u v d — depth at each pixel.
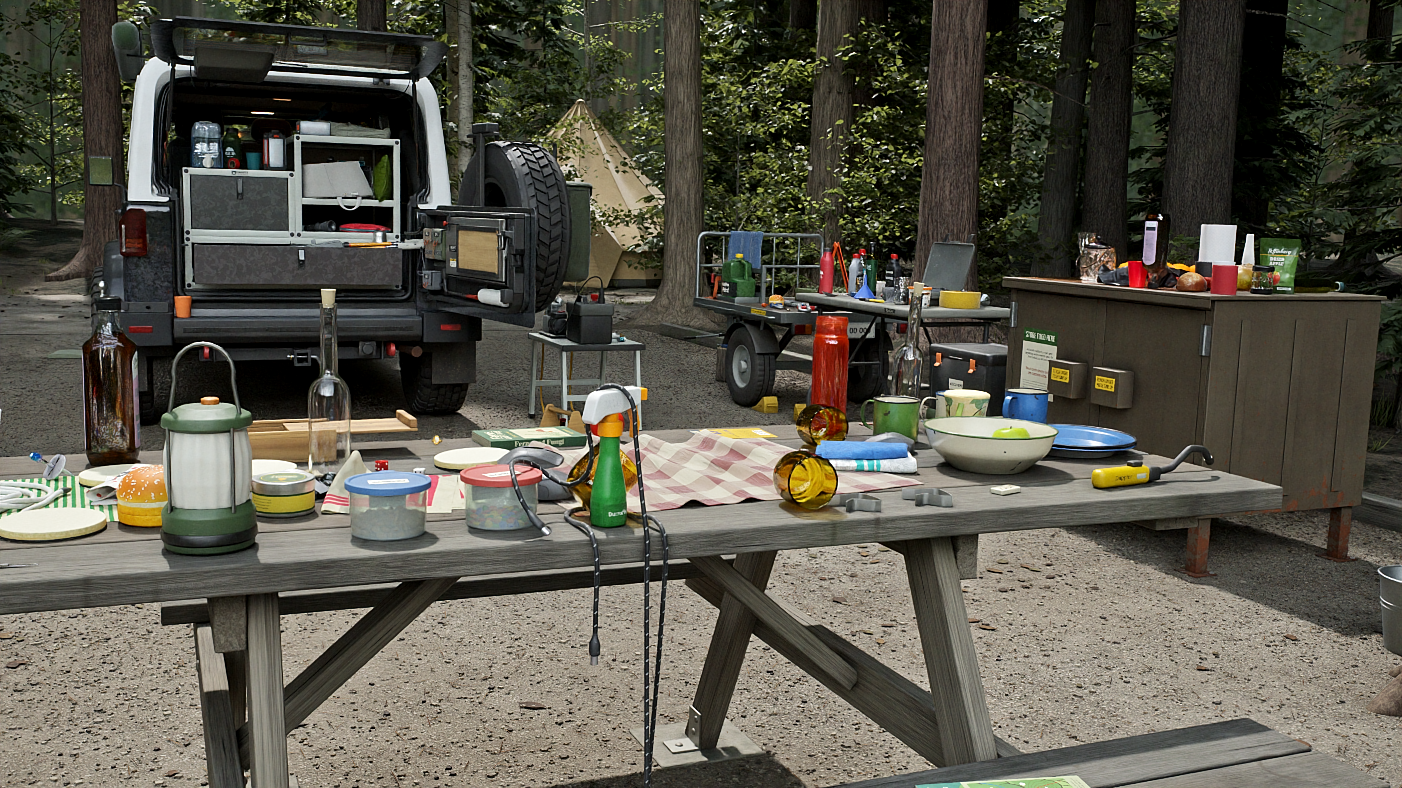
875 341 8.031
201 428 1.497
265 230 6.297
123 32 6.200
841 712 3.076
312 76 6.239
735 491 1.924
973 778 1.702
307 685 1.890
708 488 1.966
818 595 4.022
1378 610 4.023
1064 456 2.327
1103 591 4.157
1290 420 4.425
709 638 3.584
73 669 3.210
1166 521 2.117
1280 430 4.420
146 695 3.056
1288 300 4.354
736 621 2.632
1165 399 4.453
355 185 6.425
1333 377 4.484
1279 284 4.470
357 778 2.647
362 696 3.089
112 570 1.453
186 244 6.092
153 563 1.486
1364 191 7.241
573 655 3.416
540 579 2.595
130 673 3.194
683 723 2.972
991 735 1.886
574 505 1.834
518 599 3.891
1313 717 3.131
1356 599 4.150
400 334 6.367
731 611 2.654
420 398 7.066
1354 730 3.057
